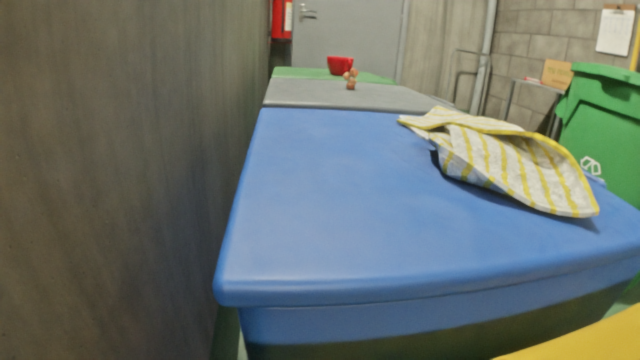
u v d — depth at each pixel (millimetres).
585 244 169
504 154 273
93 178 153
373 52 2393
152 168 243
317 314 154
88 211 147
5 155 84
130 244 200
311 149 306
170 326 268
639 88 606
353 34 2312
